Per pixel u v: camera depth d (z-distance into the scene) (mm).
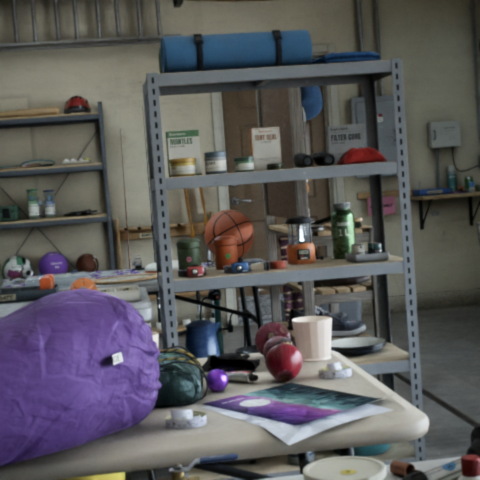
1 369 1485
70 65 7614
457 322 7263
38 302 1643
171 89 3861
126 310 1677
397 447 3793
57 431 1533
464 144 8040
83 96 7639
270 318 8027
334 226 3851
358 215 7960
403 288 8039
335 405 1754
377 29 7850
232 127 7909
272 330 2238
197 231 7756
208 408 1808
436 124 7904
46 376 1519
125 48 7660
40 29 7572
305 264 3745
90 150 7667
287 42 3561
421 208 8017
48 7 7571
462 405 4789
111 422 1618
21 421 1491
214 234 4715
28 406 1499
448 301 8092
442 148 8019
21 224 7198
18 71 7568
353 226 3856
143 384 1646
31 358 1515
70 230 7679
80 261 7379
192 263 3749
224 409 1791
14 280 4781
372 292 4191
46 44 7442
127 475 3916
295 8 7809
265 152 3797
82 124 7649
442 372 5574
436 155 7977
